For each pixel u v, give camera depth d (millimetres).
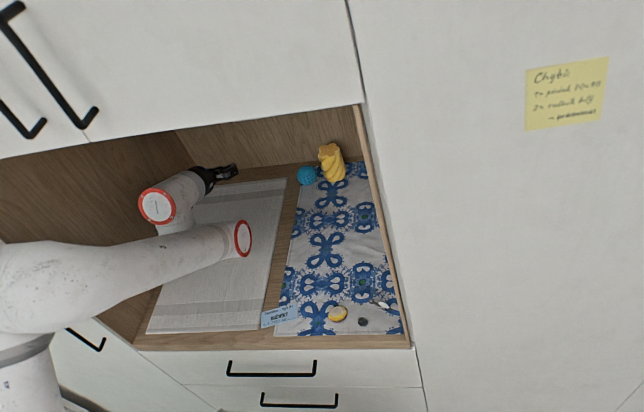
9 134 523
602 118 433
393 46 395
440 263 656
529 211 549
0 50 430
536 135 458
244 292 1054
